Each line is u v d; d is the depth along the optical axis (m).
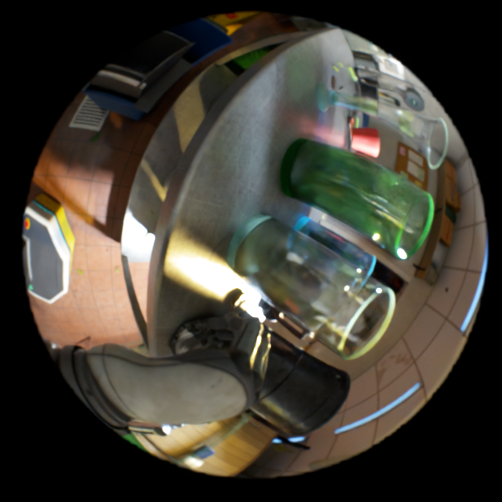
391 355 0.932
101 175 0.386
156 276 0.123
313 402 0.148
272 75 0.074
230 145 0.106
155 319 0.139
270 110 0.106
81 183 0.291
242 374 0.057
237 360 0.062
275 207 0.216
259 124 0.111
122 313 0.826
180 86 0.385
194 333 0.175
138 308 0.397
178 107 0.387
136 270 0.841
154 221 0.645
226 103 0.081
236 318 0.124
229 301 0.269
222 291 0.228
